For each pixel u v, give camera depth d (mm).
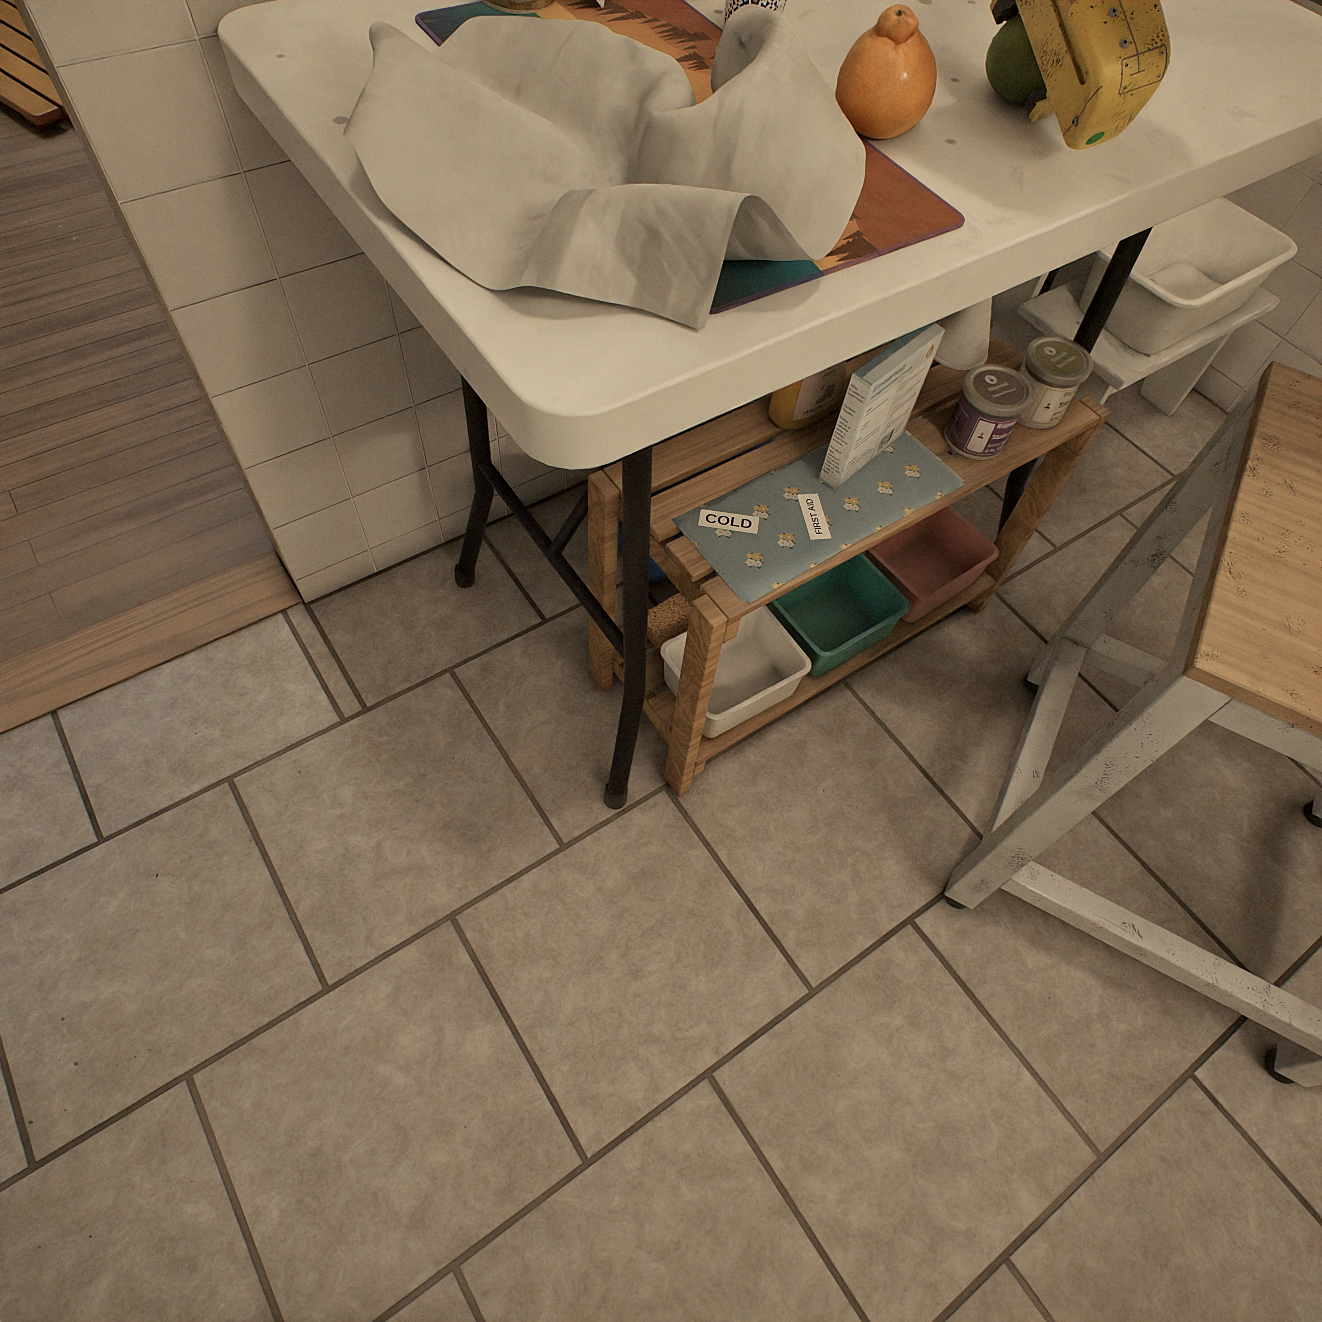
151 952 1015
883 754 1218
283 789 1132
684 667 934
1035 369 952
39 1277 850
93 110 719
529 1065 980
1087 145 628
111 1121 925
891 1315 879
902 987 1052
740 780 1182
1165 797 1213
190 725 1171
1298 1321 900
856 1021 1028
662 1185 926
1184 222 1421
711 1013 1021
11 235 1694
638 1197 919
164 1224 879
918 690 1279
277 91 641
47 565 1291
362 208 574
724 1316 870
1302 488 745
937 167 647
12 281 1622
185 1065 955
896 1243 912
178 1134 921
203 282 869
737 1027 1015
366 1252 877
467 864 1096
